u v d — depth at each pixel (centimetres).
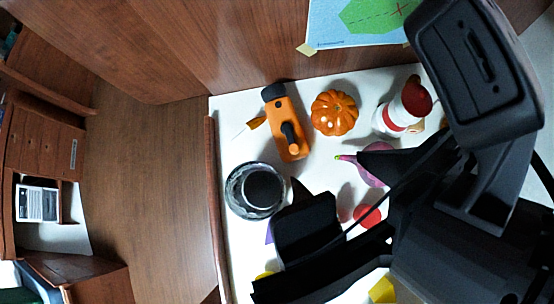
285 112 33.9
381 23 24.9
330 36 27.5
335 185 31.7
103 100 149.9
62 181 118.2
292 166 34.2
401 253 5.6
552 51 12.3
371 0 20.9
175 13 20.5
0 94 79.2
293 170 33.9
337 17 23.8
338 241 7.0
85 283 61.3
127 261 99.3
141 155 123.8
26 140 81.6
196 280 90.6
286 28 25.5
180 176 114.0
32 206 74.8
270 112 34.5
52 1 41.0
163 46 80.0
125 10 57.4
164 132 126.1
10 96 76.6
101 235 108.4
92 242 107.4
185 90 119.7
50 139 103.4
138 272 95.8
